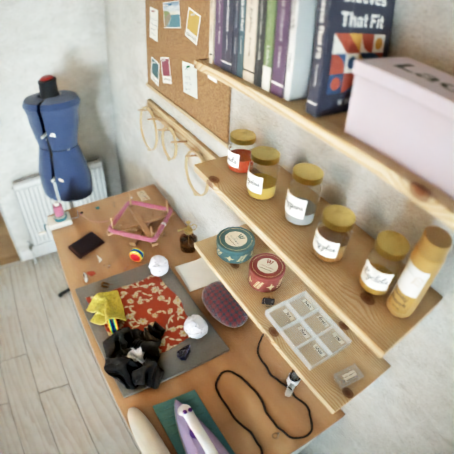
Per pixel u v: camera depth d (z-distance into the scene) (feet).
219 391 3.409
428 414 2.070
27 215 7.871
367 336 1.716
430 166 1.269
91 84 7.403
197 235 5.368
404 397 2.311
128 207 5.729
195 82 4.003
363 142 1.552
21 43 6.115
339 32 1.535
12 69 6.290
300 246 2.309
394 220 2.168
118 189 9.206
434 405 2.012
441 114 1.157
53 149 5.891
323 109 1.752
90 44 6.909
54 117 5.458
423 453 2.113
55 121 5.513
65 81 7.054
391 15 1.654
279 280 3.072
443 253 1.485
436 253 1.495
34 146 7.416
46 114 5.389
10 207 7.800
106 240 5.302
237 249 3.344
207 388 3.438
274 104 1.935
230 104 3.559
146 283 4.599
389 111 1.374
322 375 2.410
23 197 7.572
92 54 7.052
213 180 2.919
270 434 2.971
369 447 2.811
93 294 4.395
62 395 5.789
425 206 1.249
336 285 2.028
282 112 1.896
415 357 2.172
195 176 4.830
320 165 2.689
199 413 3.166
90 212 5.833
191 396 3.332
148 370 3.397
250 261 3.176
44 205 7.973
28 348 6.576
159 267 4.553
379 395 2.593
